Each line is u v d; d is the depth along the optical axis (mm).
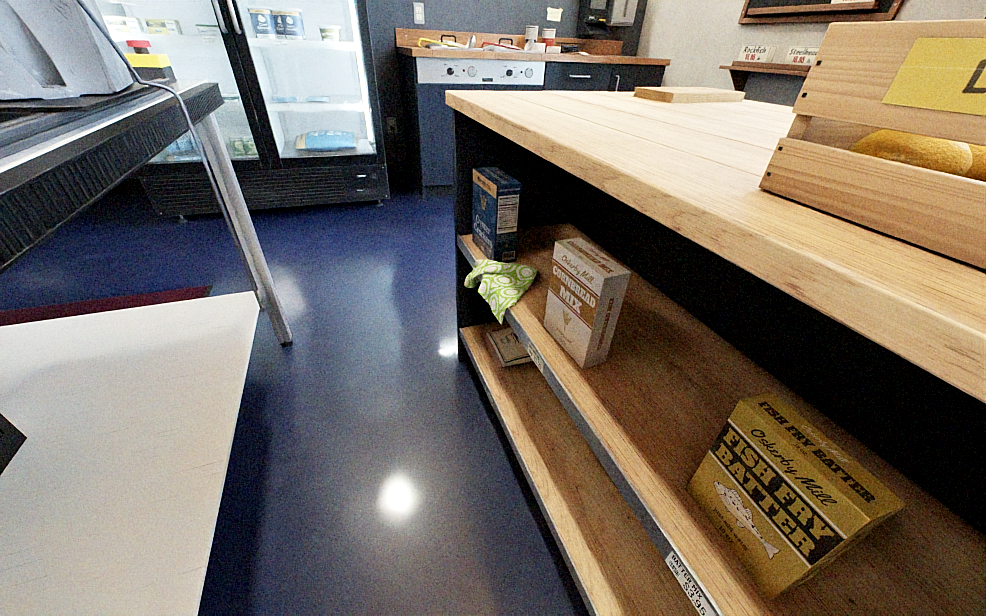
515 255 954
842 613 381
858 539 331
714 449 427
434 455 1059
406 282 1802
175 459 770
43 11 454
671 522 447
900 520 461
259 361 1332
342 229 2262
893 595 396
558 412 1001
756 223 270
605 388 619
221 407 880
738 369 670
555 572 836
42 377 932
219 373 967
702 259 755
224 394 912
